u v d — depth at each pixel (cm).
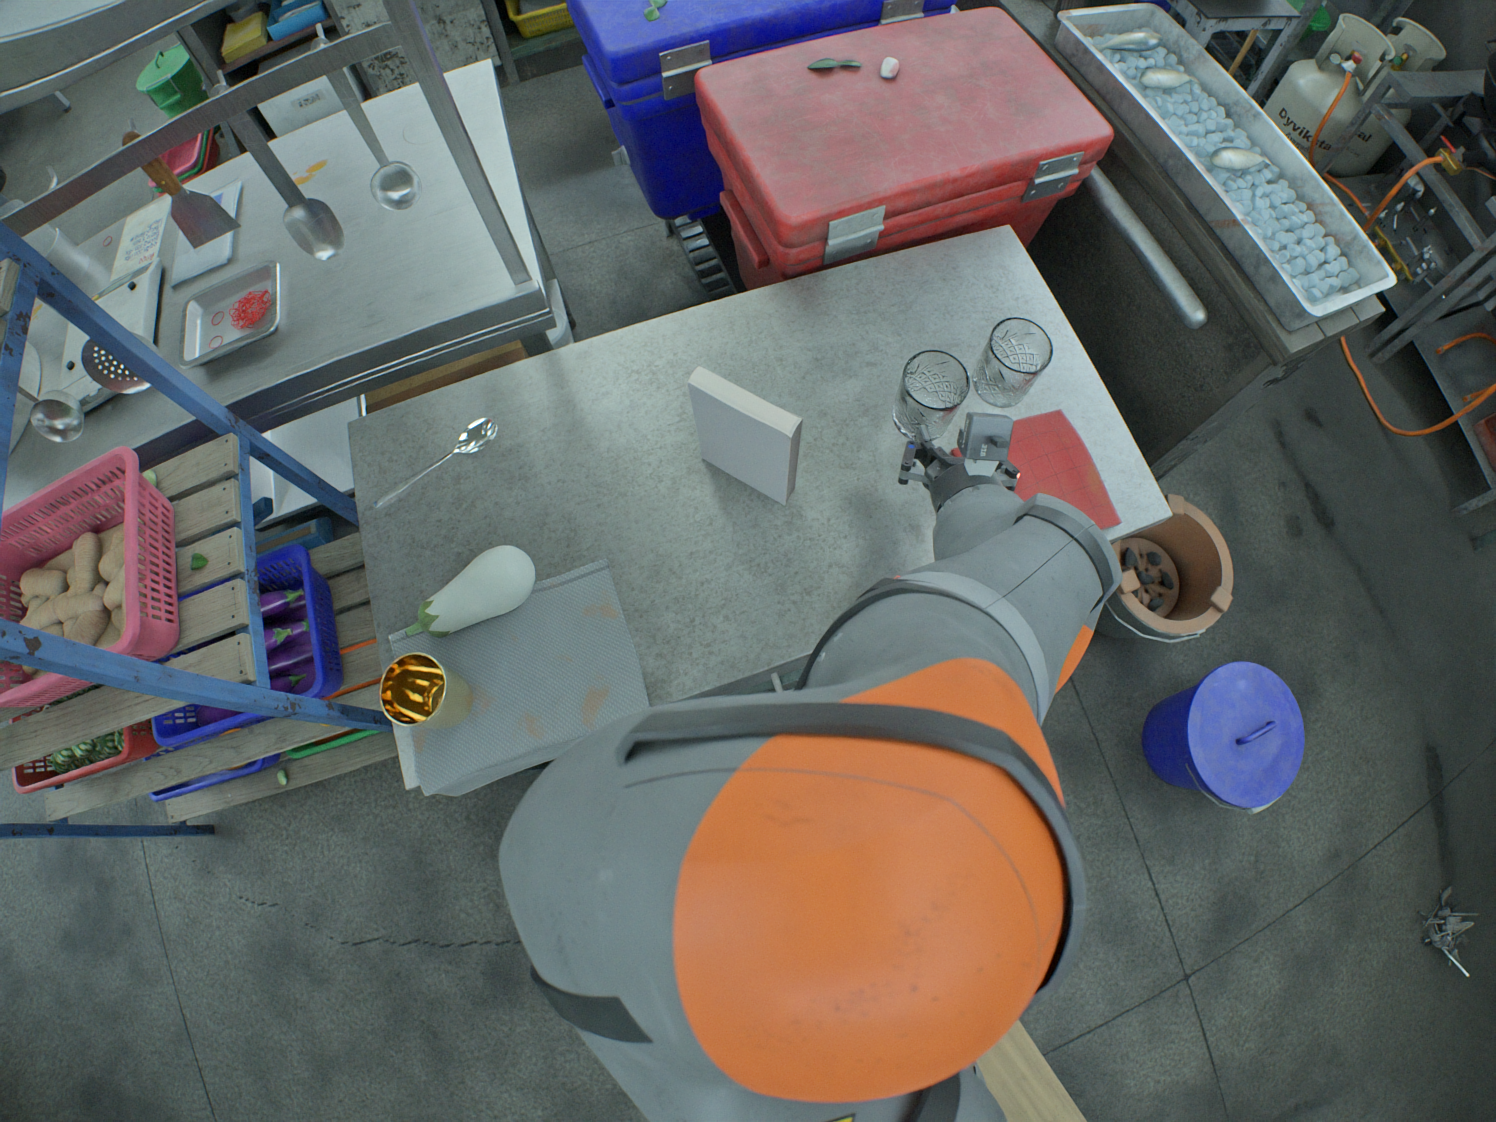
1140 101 99.3
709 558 85.1
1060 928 21.0
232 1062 125.9
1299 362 112.4
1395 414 186.3
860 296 97.5
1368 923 139.5
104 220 208.7
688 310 96.4
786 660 81.4
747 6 104.9
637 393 92.1
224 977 133.0
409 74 200.0
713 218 151.7
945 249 100.6
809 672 38.7
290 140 109.3
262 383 86.9
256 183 105.9
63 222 210.3
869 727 19.9
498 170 105.1
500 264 98.9
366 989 135.2
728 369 93.4
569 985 20.9
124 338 59.8
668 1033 18.0
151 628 64.6
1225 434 181.8
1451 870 142.2
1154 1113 127.7
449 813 148.7
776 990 16.1
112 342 58.5
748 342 94.8
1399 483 178.6
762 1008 16.3
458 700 73.1
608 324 189.2
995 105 97.9
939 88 98.7
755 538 86.0
